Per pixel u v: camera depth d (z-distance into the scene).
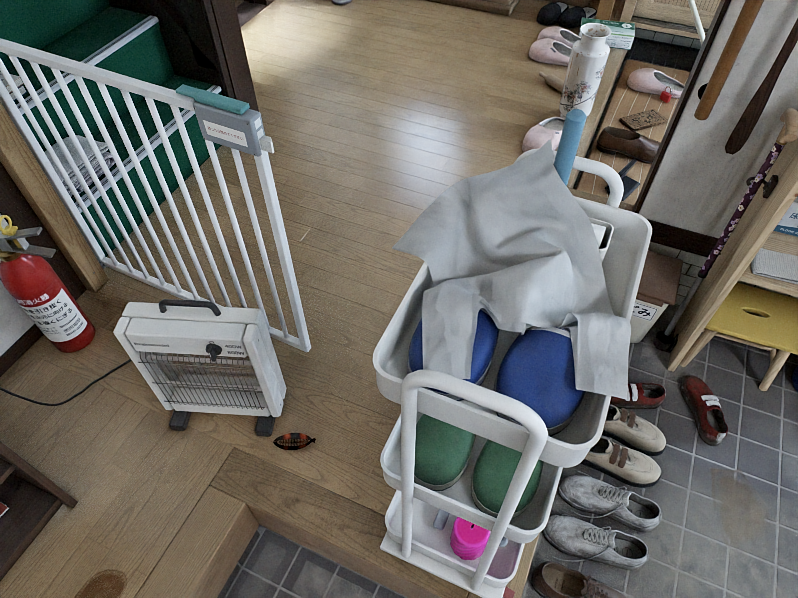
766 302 1.743
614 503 1.519
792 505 1.585
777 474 1.639
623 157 2.328
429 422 0.974
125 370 1.564
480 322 0.729
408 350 0.740
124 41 1.850
